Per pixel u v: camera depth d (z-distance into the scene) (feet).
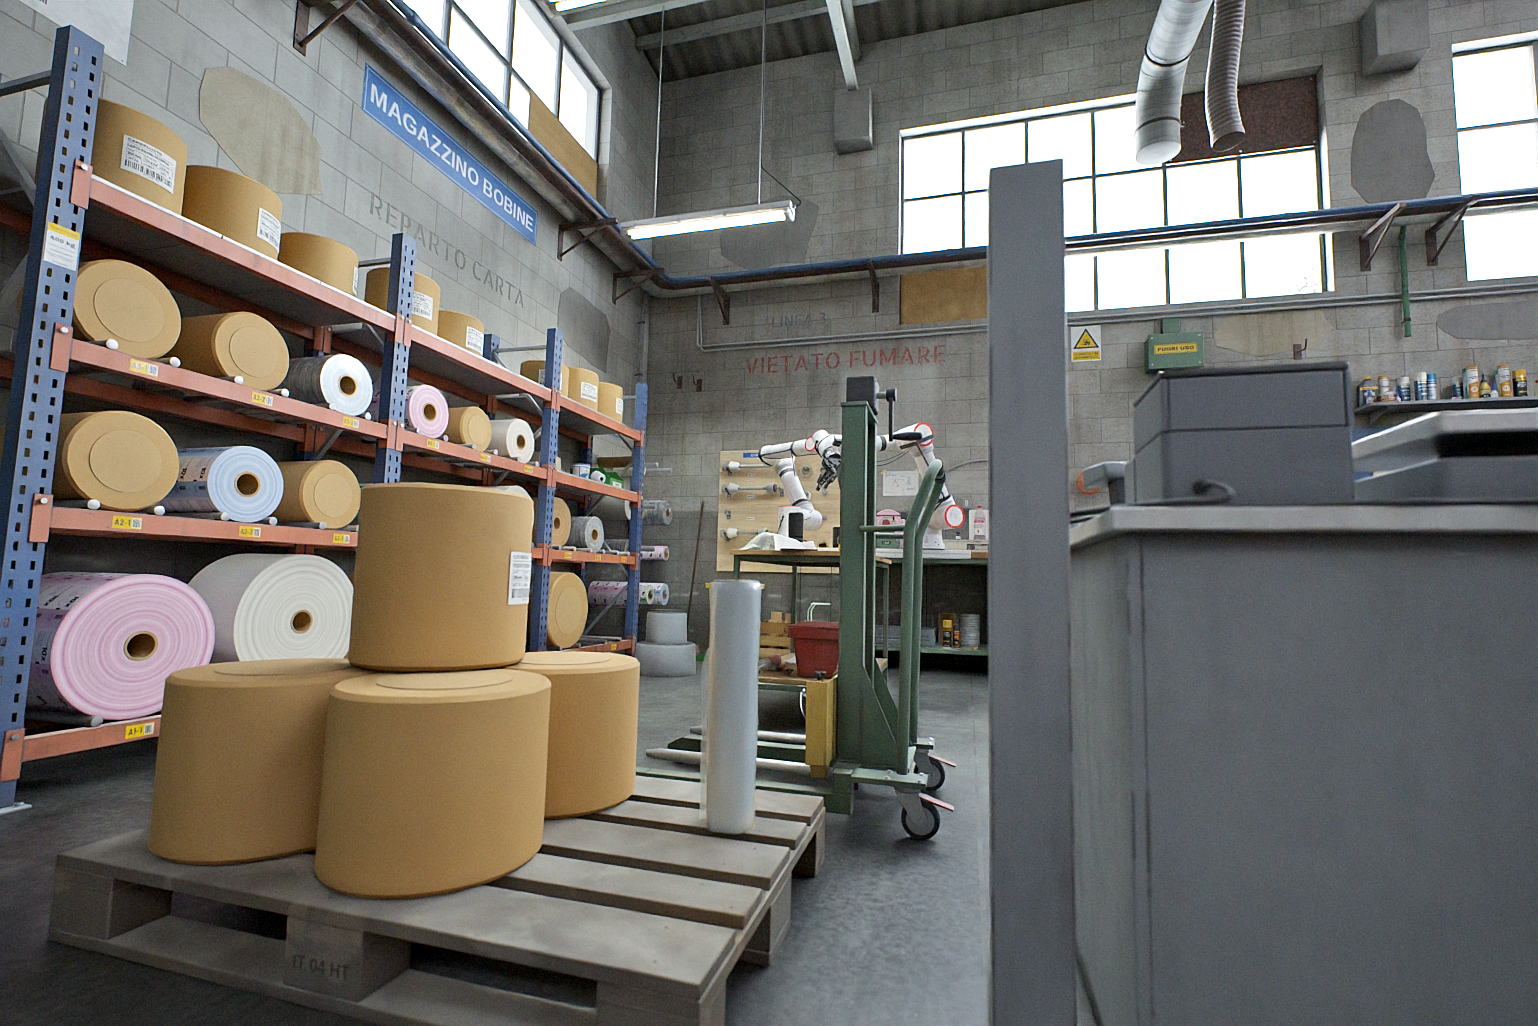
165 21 8.776
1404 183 16.702
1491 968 2.209
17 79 6.672
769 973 3.760
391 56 11.784
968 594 18.633
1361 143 17.036
